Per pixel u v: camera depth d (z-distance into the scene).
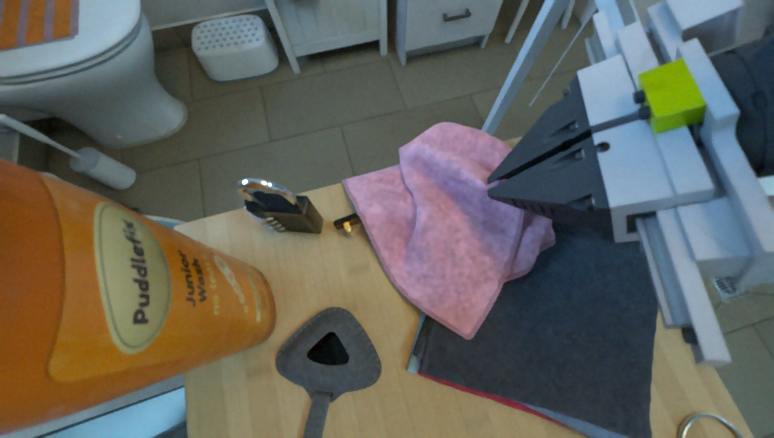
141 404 0.858
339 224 0.242
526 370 0.198
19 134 1.094
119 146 1.184
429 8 1.086
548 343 0.206
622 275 0.221
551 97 1.285
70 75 0.817
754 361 0.964
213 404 0.215
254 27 1.220
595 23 0.179
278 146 1.197
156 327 0.106
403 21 1.135
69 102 0.907
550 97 1.285
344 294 0.240
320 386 0.211
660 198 0.111
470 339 0.207
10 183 0.077
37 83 0.808
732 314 1.009
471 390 0.211
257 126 1.226
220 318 0.149
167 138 1.204
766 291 1.034
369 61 1.338
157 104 1.103
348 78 1.307
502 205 0.228
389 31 1.382
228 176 1.153
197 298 0.133
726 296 1.028
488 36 1.392
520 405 0.207
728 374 0.952
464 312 0.209
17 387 0.068
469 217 0.227
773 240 0.089
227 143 1.199
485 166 0.253
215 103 1.259
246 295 0.185
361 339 0.222
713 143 0.108
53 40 0.787
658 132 0.120
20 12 0.813
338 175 1.159
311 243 0.253
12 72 0.766
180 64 1.323
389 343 0.229
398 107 1.262
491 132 0.801
